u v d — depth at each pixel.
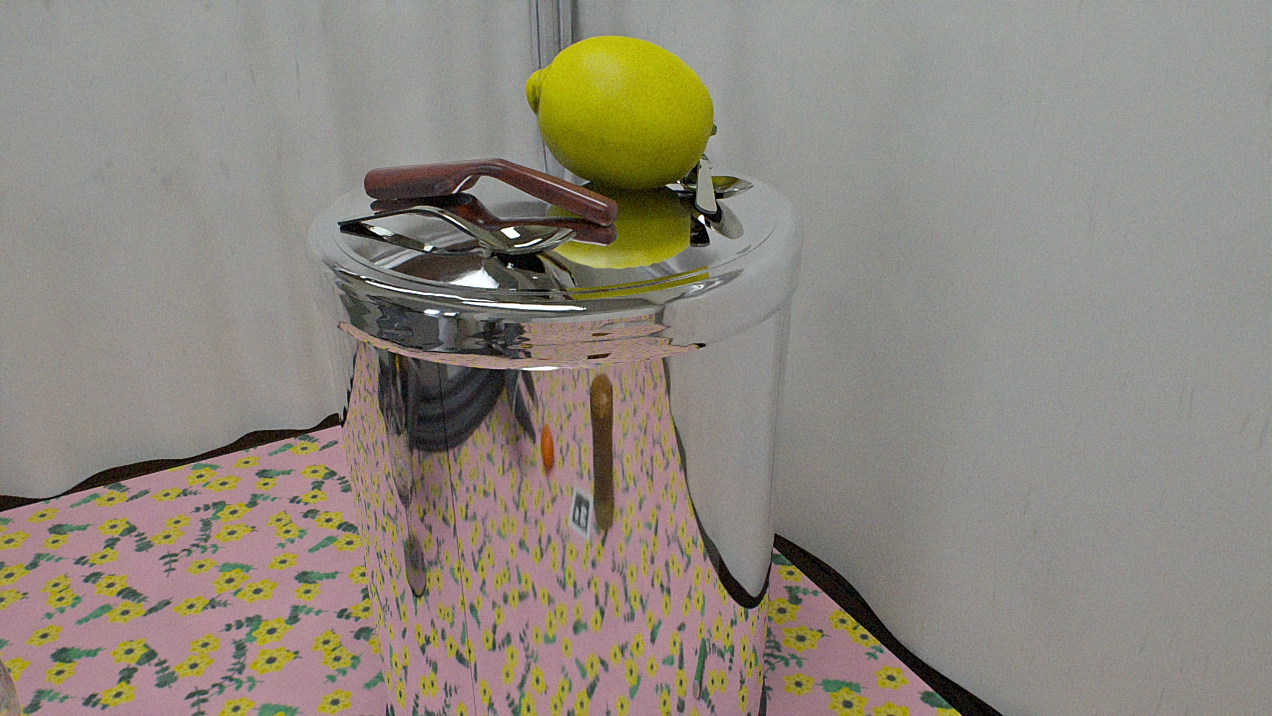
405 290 0.399
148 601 0.749
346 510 0.857
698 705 0.520
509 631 0.466
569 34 0.915
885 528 0.696
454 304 0.389
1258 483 0.459
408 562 0.475
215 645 0.706
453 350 0.396
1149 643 0.533
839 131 0.647
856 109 0.627
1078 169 0.499
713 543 0.475
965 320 0.578
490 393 0.406
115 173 0.808
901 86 0.583
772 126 0.701
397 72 0.897
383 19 0.874
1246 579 0.475
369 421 0.449
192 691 0.666
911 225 0.599
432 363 0.407
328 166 0.888
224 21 0.805
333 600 0.749
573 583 0.451
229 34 0.810
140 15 0.780
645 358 0.401
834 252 0.680
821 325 0.712
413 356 0.405
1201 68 0.436
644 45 0.470
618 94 0.453
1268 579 0.464
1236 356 0.454
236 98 0.833
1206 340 0.464
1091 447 0.536
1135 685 0.548
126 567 0.787
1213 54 0.430
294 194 0.901
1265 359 0.443
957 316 0.582
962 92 0.537
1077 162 0.498
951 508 0.629
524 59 0.950
